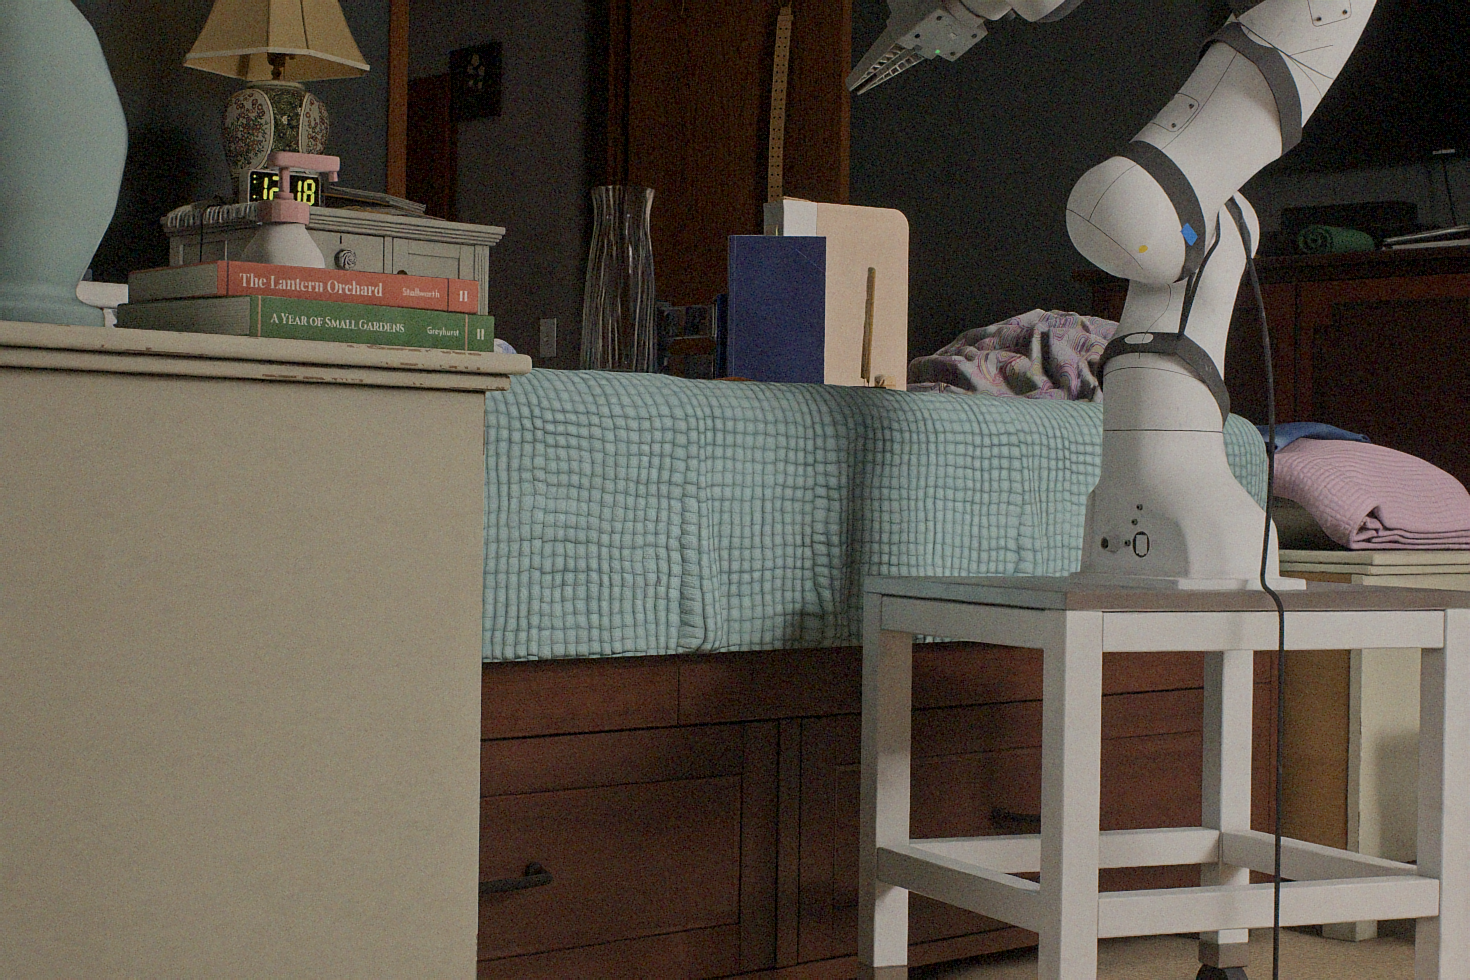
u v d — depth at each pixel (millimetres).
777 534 2466
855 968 2594
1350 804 3108
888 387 2953
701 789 2442
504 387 1507
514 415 2230
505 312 7664
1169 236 2247
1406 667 3173
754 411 2450
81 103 1350
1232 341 4925
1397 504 3338
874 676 2413
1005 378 3746
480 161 7758
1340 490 3203
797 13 6627
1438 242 4621
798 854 2533
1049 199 6190
